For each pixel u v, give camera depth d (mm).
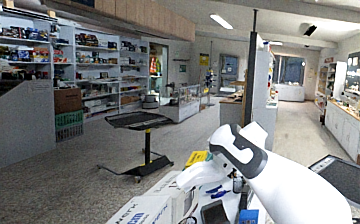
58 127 2729
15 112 2161
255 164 323
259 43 3176
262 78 3002
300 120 5333
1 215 1520
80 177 2060
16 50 2593
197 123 4197
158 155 2680
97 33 3847
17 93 2163
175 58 6785
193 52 7850
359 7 2750
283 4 2733
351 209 1995
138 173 2083
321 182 279
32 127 2324
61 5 2177
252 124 576
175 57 6779
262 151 346
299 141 3752
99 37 3897
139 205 661
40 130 2406
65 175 2067
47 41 2888
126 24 3097
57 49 3031
